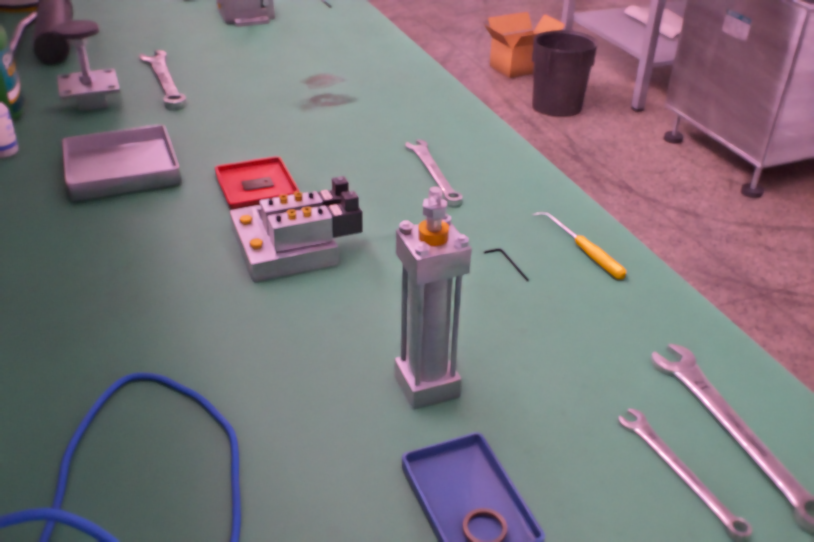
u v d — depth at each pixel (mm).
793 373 1953
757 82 2502
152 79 1270
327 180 1014
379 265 864
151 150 1066
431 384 684
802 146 2558
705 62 2698
